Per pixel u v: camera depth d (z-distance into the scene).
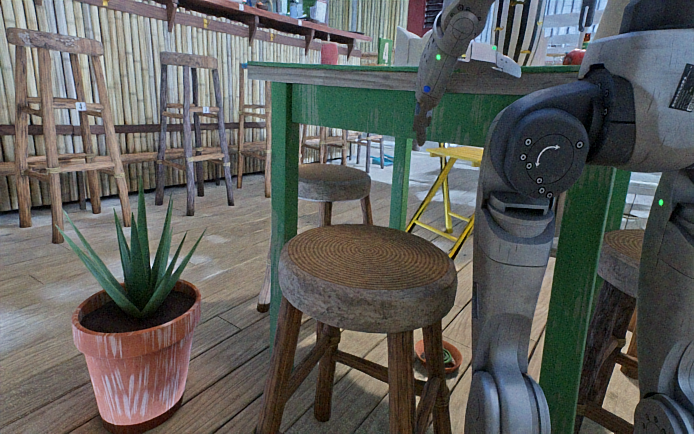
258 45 3.668
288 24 3.866
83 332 0.963
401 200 1.676
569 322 0.726
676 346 0.589
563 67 0.643
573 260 0.709
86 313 1.080
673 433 0.571
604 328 0.912
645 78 0.460
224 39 3.375
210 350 1.367
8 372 1.268
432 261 0.777
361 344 1.437
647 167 0.501
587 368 0.933
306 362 0.920
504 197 0.574
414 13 7.715
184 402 1.160
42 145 2.524
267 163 3.102
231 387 1.214
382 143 4.489
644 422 0.617
